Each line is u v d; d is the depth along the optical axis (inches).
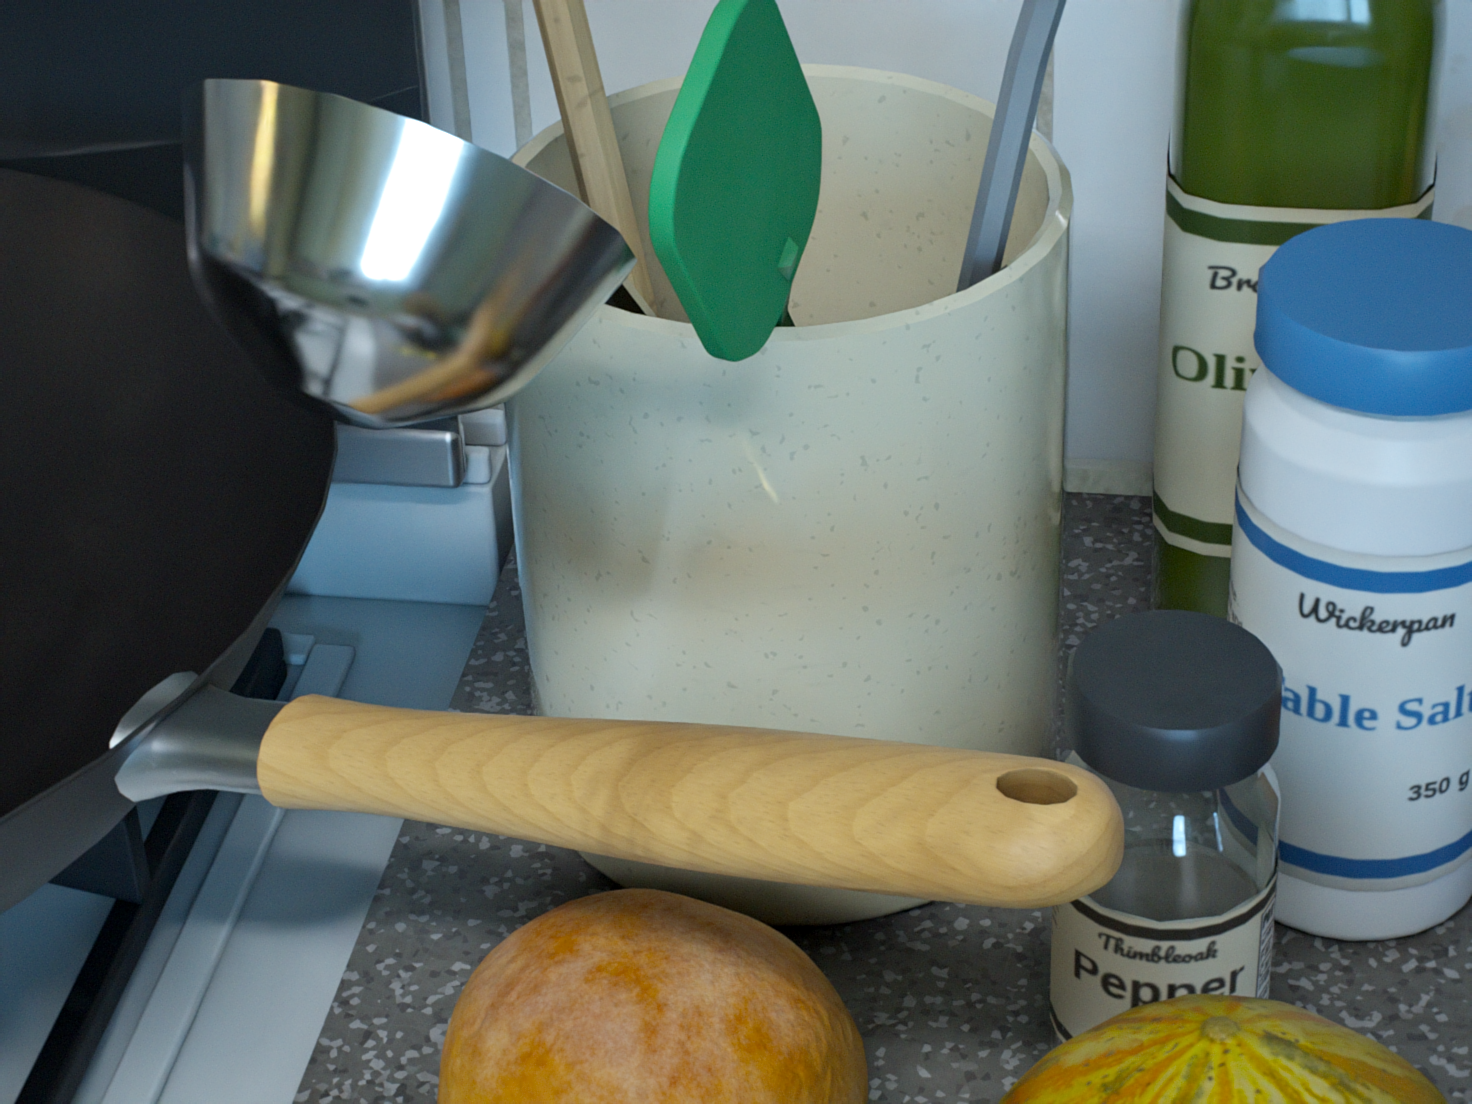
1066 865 19.36
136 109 32.78
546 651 27.34
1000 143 24.33
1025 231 27.16
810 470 24.76
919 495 25.17
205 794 30.27
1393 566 24.86
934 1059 26.20
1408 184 27.26
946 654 26.22
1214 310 28.11
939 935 27.49
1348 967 26.95
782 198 22.83
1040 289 25.18
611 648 26.39
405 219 20.11
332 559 33.58
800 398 24.38
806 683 25.93
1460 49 30.01
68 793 22.93
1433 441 24.41
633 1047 23.58
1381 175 27.13
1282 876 27.02
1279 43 26.57
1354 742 25.89
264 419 28.39
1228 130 27.11
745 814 20.42
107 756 22.98
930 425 24.86
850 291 29.13
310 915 29.54
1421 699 25.62
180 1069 27.87
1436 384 24.00
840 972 27.14
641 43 31.40
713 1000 23.85
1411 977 26.81
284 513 27.19
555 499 26.03
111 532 29.61
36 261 30.83
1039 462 26.14
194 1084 27.70
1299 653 25.66
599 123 26.82
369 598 33.82
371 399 20.90
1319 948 27.16
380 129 19.99
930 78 31.10
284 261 20.28
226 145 20.50
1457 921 27.38
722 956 24.23
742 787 20.53
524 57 31.75
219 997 28.64
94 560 29.54
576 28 26.43
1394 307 24.45
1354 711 25.72
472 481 32.71
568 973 24.17
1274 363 24.69
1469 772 26.36
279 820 30.59
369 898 29.72
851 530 25.14
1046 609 27.24
